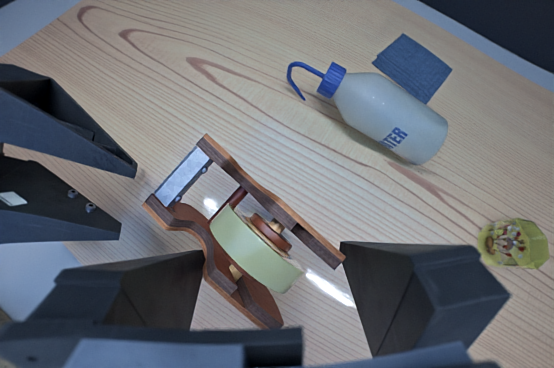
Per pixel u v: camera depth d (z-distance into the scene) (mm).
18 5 428
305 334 274
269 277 133
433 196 326
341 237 309
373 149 344
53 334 51
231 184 325
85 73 377
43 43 398
